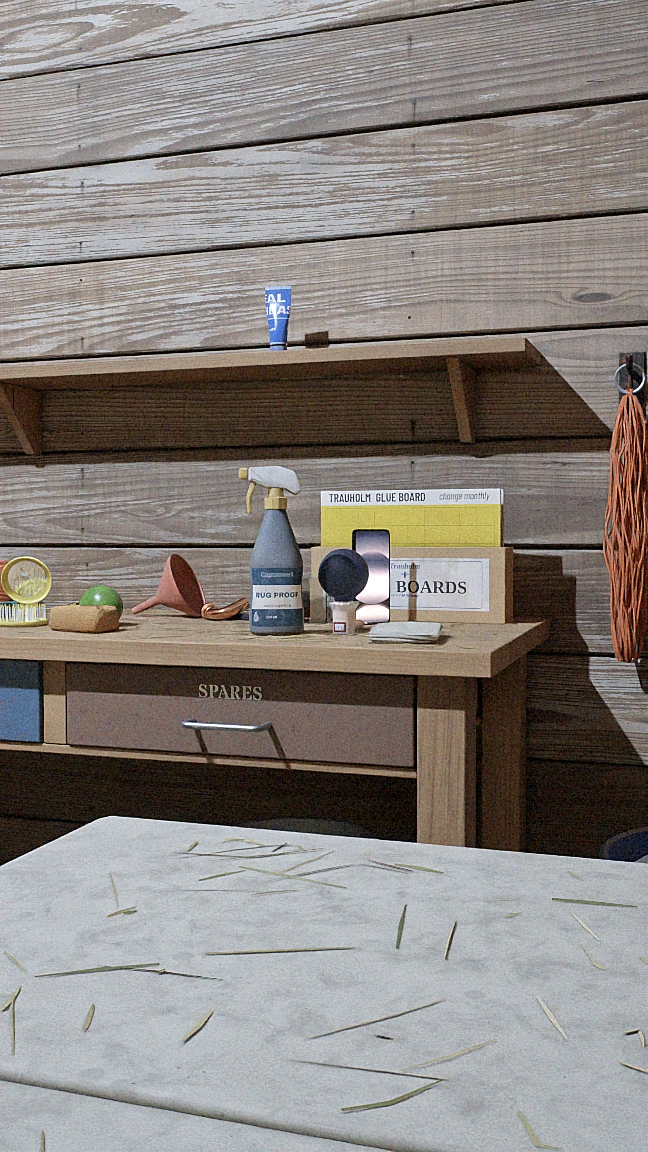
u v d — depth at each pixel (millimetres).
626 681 1988
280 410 2173
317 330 2142
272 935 651
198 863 791
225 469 2216
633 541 1918
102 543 2313
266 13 2146
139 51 2234
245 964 608
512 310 2022
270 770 2215
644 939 642
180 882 748
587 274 1978
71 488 2329
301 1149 438
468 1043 514
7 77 2337
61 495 2337
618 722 1996
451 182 2048
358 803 2159
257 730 1579
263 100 2154
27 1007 554
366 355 1936
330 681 1582
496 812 1992
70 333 2313
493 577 1894
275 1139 445
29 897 719
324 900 711
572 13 1965
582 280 1981
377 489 2119
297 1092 470
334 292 2127
